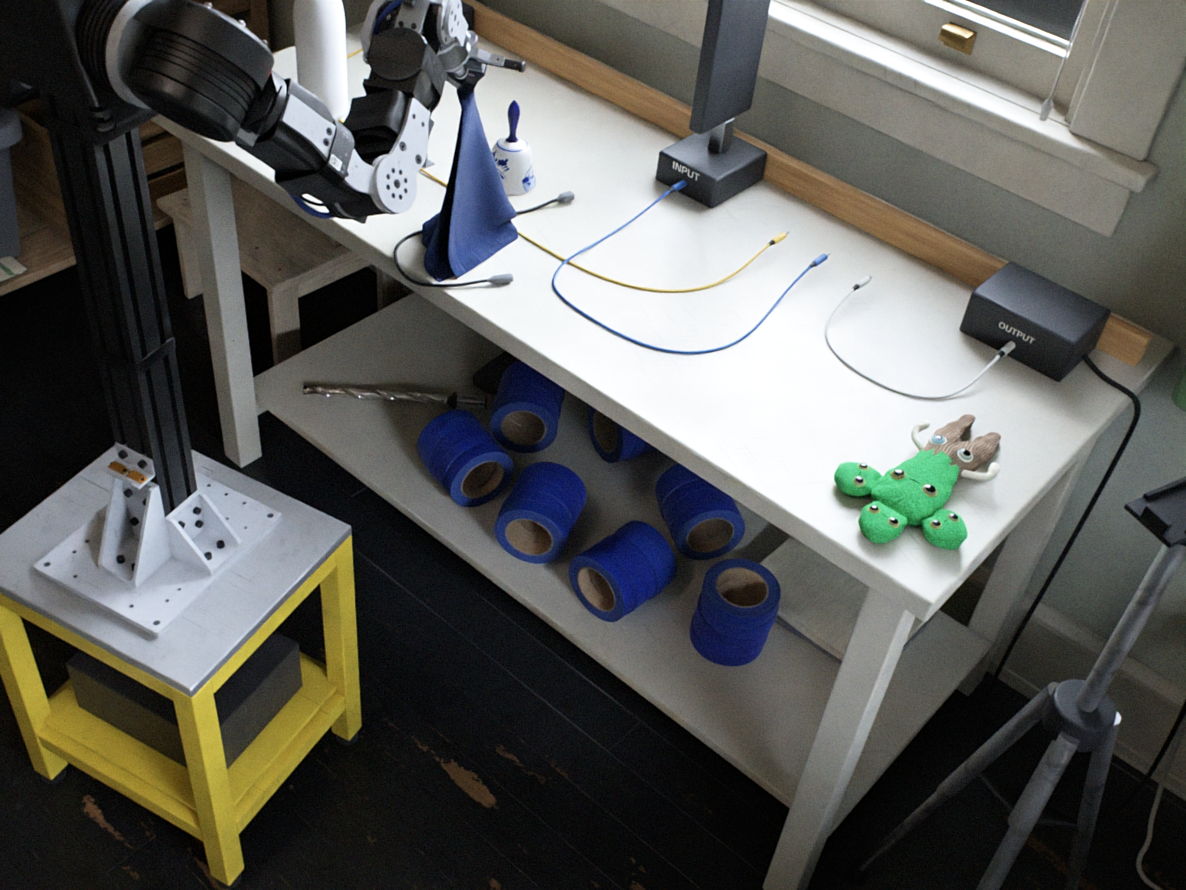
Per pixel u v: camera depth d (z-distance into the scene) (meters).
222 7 2.661
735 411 1.552
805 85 1.950
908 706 1.993
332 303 2.852
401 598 2.253
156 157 2.769
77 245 1.355
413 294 2.652
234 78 1.134
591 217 1.837
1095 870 1.984
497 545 2.161
